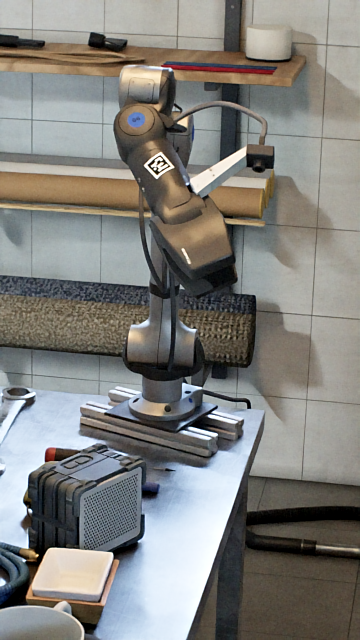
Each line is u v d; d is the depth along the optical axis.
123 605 1.972
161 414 2.461
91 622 1.917
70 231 4.380
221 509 2.246
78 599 1.904
